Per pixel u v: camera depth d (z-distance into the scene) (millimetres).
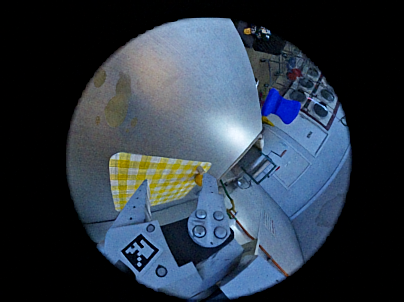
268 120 2246
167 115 112
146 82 66
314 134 1583
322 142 1405
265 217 953
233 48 75
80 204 68
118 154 96
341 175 830
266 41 401
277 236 713
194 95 113
